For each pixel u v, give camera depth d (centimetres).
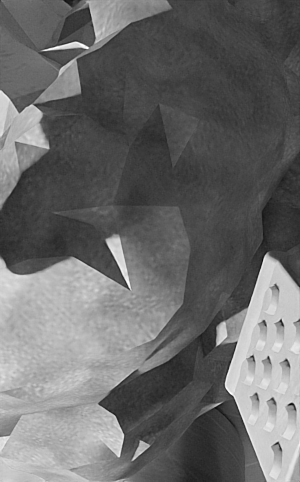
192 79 8.1
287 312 6.6
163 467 25.9
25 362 8.4
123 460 11.4
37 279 7.8
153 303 8.1
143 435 11.1
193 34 8.4
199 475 26.2
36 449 11.2
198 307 8.6
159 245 7.9
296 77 9.6
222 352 11.5
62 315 8.0
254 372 7.2
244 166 8.3
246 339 7.5
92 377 9.0
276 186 10.2
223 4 8.9
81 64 7.9
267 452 6.3
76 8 13.0
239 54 8.6
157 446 11.6
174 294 8.2
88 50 8.4
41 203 7.7
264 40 9.2
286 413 6.0
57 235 7.6
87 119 7.7
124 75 8.1
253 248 9.6
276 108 8.8
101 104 7.8
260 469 32.0
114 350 8.3
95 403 10.3
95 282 7.8
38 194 7.7
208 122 7.9
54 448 11.1
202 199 8.0
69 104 7.8
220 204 8.3
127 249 7.7
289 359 6.4
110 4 8.6
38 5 13.5
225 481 27.1
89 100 7.8
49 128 7.7
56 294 7.9
